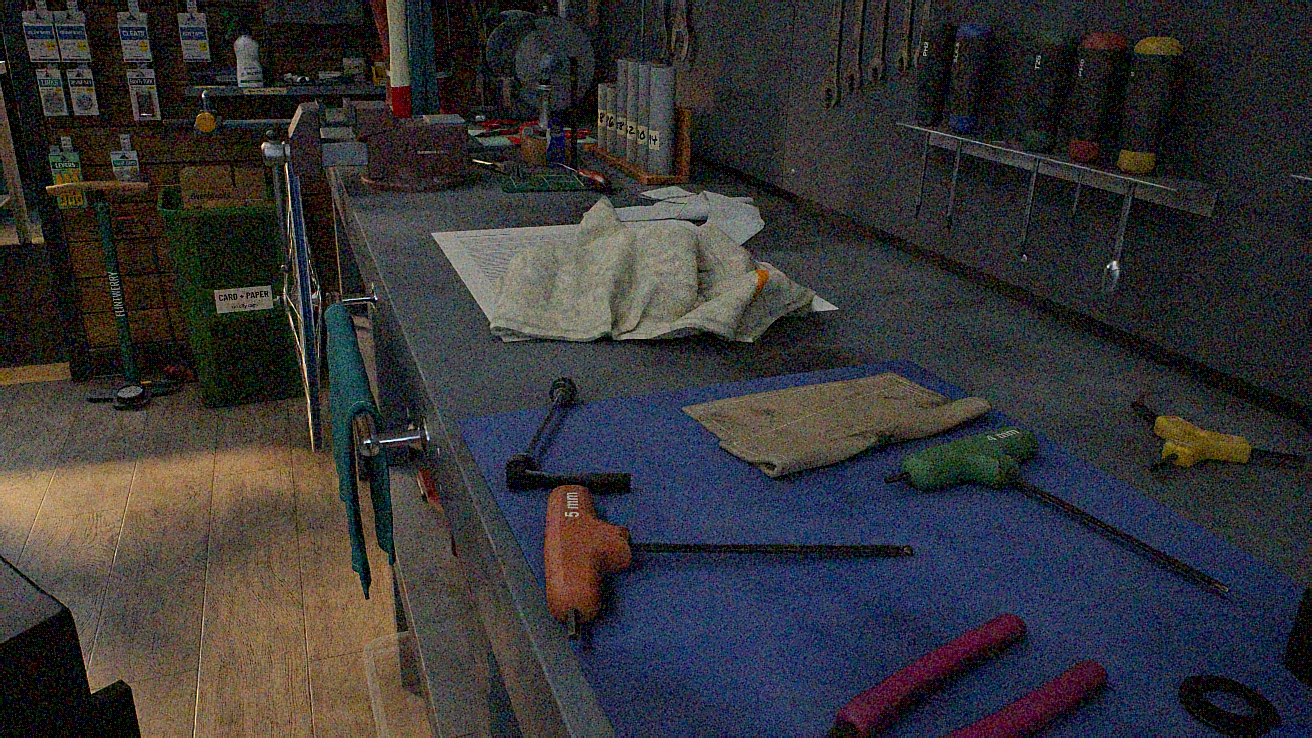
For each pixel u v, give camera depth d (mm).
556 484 588
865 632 474
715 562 528
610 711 418
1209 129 754
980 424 706
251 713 1719
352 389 841
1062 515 586
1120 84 828
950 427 688
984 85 961
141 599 2019
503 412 706
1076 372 814
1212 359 773
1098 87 805
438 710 1094
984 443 633
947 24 988
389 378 1580
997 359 837
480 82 2283
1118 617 492
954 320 933
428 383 752
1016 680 444
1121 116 831
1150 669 454
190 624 1947
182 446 2669
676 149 1534
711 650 458
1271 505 609
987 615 490
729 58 1519
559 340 850
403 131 1407
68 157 2753
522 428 677
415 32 1697
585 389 750
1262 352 732
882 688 416
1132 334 844
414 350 817
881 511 584
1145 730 416
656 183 1509
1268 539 571
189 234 2688
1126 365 833
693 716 417
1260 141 716
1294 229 699
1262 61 708
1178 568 519
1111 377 806
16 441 2667
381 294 1025
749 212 1296
